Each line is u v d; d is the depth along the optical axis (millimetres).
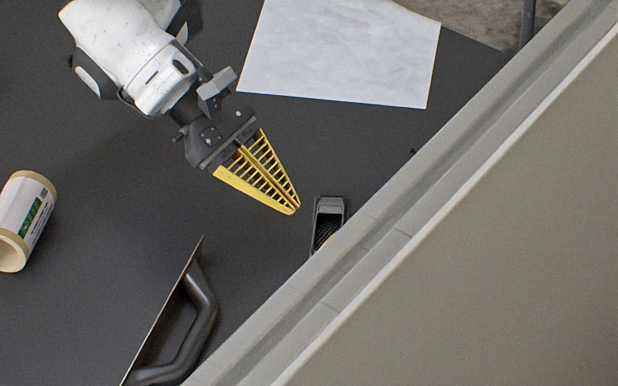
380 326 921
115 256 1931
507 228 1032
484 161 969
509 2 3621
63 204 2001
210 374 849
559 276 1170
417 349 987
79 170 2047
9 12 2304
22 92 2167
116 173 2040
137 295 1882
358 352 910
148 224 1970
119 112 2129
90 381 1786
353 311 881
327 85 2158
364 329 903
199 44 2233
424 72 2173
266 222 1967
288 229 1957
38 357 1814
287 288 894
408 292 935
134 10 1844
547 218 1092
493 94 1014
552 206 1090
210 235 1953
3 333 1842
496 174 976
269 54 2211
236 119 1873
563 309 1214
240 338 868
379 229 940
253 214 1978
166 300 1875
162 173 2038
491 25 3558
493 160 968
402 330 952
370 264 906
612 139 1142
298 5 2293
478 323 1062
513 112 1000
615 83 1096
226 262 1919
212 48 2225
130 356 1812
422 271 940
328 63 2193
